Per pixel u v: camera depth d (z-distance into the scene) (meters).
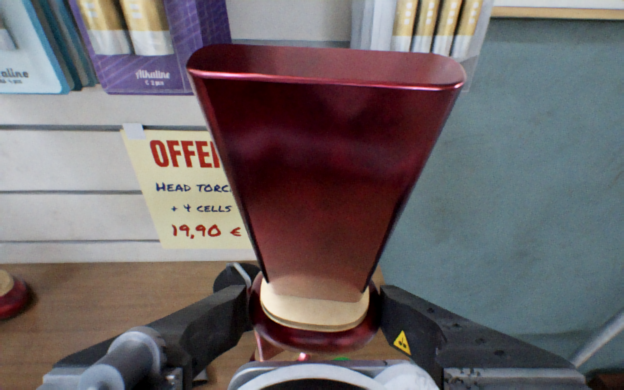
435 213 0.484
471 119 0.391
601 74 0.363
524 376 0.080
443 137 0.405
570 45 0.342
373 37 0.200
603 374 0.835
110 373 0.068
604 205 0.488
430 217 0.489
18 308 0.389
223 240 0.461
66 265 0.474
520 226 0.509
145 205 0.417
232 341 0.139
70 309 0.404
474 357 0.088
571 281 0.606
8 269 0.464
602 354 0.802
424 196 0.463
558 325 0.705
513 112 0.387
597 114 0.393
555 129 0.404
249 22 0.291
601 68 0.358
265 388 0.055
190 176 0.391
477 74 0.357
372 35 0.200
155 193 0.404
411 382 0.061
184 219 0.433
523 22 0.326
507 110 0.385
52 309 0.403
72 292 0.428
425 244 0.526
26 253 0.463
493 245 0.534
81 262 0.479
